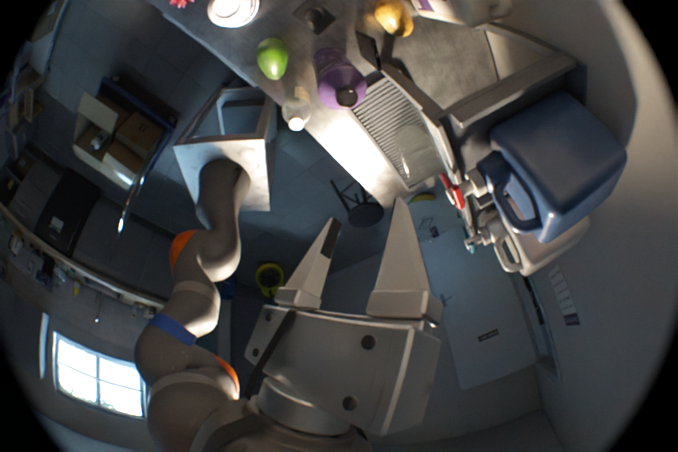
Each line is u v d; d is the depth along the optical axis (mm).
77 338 912
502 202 283
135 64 806
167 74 966
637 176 109
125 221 1002
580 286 435
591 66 121
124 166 867
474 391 1623
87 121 737
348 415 62
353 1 331
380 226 2670
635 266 138
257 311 3482
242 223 2279
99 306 1309
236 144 757
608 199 225
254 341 131
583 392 296
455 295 2114
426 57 449
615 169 124
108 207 1545
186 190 1783
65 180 1020
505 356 1462
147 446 821
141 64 828
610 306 238
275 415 73
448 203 1235
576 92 185
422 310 79
